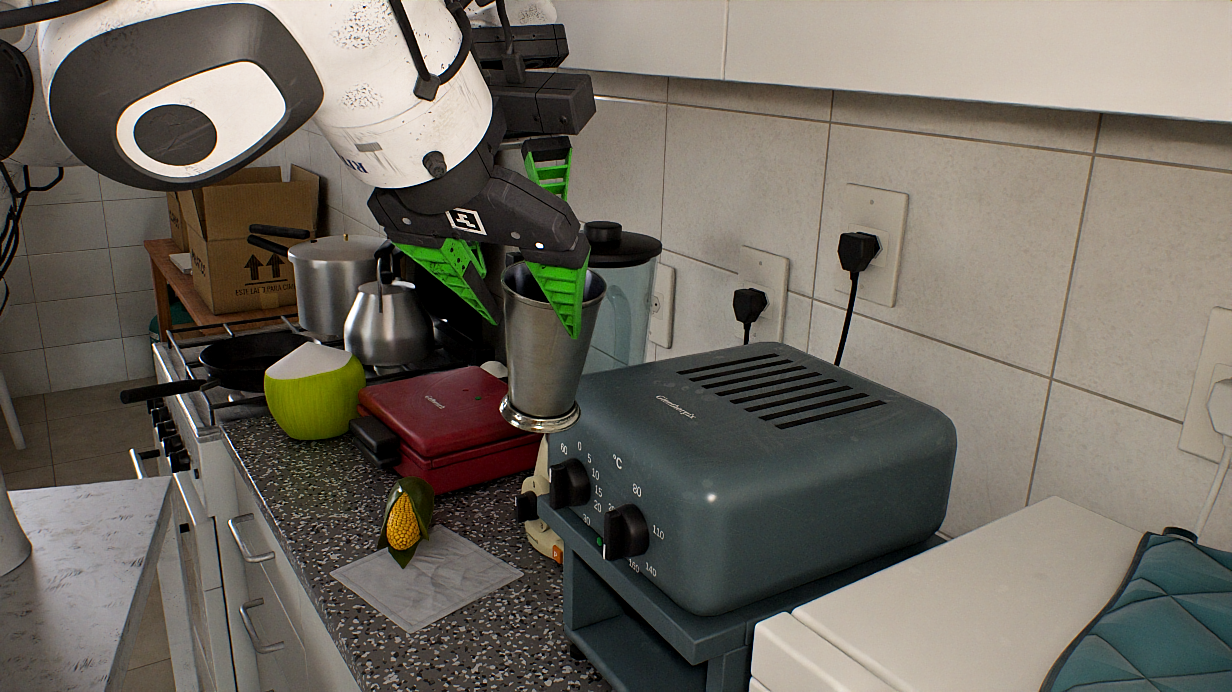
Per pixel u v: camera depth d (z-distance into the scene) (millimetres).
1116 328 756
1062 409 808
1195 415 702
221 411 1575
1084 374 786
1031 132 794
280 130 400
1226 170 668
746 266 1123
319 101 410
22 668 973
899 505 751
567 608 926
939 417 771
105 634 1034
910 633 550
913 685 504
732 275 1166
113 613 1072
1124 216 737
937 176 883
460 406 1306
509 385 707
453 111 451
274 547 1272
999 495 877
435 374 1427
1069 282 785
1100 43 441
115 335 3915
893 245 927
